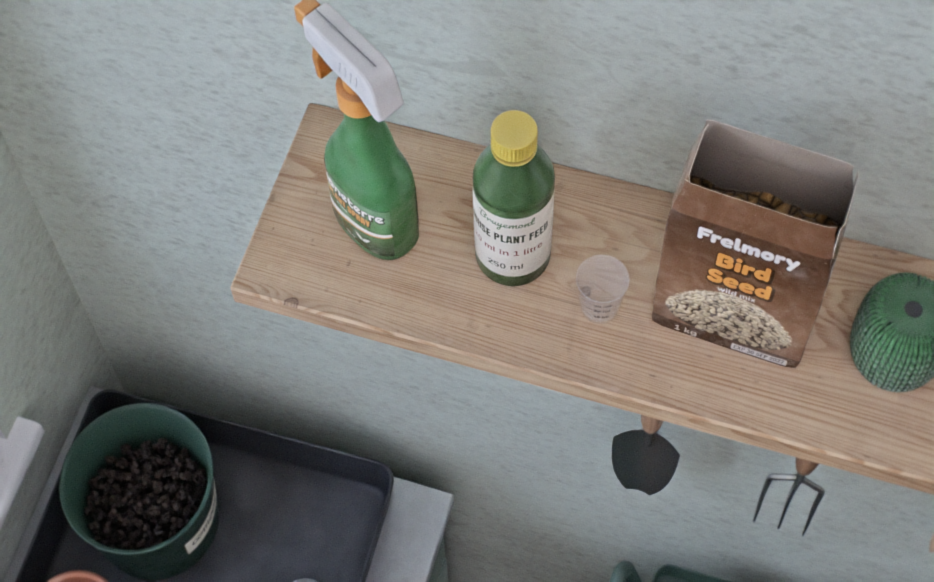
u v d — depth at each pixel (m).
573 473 1.760
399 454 1.881
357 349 1.663
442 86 1.202
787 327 1.090
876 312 1.081
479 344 1.158
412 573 1.747
